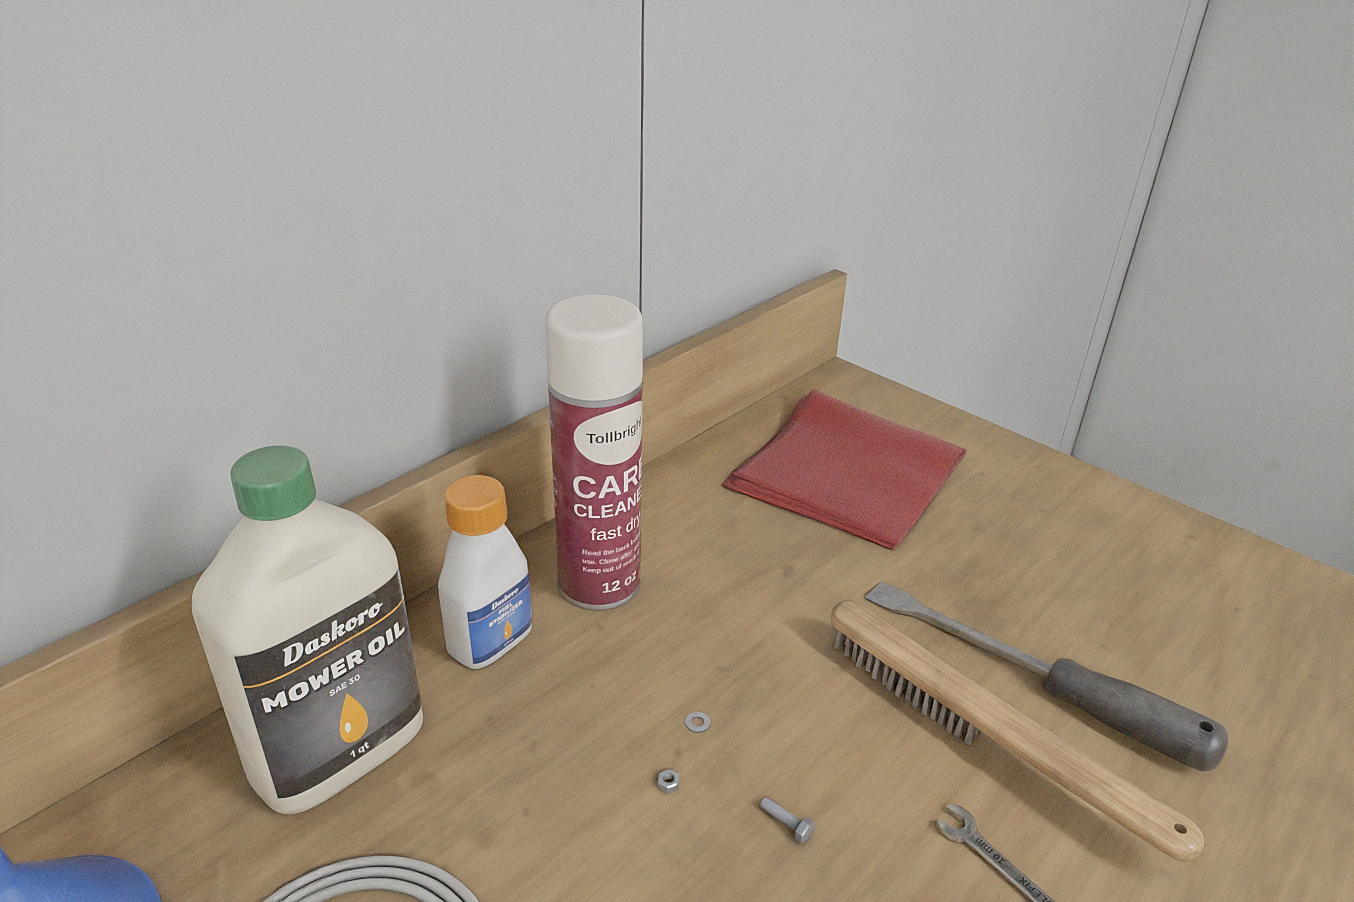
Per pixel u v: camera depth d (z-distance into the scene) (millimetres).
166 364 573
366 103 599
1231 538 855
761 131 892
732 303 966
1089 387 2010
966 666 721
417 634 731
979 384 1547
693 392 929
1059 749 615
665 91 783
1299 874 589
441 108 639
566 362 642
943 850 595
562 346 638
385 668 597
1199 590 798
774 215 959
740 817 610
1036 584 798
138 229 532
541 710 675
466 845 588
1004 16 1137
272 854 579
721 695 691
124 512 590
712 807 615
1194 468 1941
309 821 598
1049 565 818
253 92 547
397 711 621
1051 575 808
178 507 615
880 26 963
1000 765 648
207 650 542
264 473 509
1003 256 1414
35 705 567
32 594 569
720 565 805
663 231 848
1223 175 1702
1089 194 1569
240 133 551
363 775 623
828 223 1037
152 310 554
